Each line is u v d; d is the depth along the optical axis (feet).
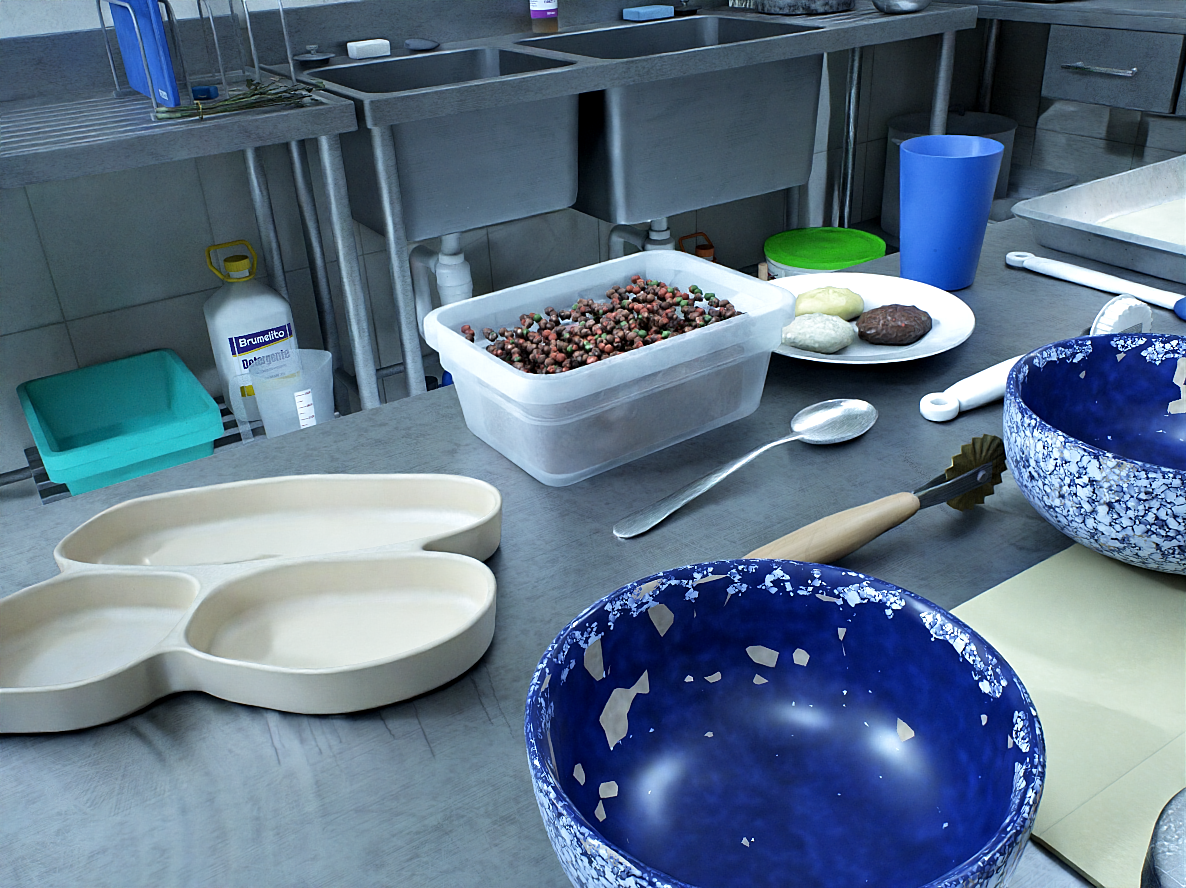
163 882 1.175
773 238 9.262
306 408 6.484
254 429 7.026
